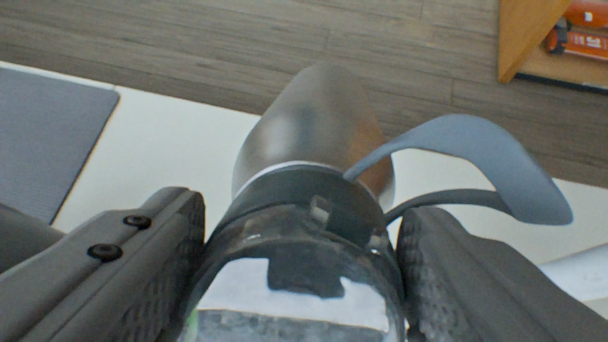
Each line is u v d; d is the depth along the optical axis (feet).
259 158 0.422
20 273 0.167
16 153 1.444
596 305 1.241
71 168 1.419
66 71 5.346
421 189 1.413
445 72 5.406
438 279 0.248
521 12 5.033
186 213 0.281
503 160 0.219
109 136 1.497
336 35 5.688
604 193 1.413
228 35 5.666
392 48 5.589
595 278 0.543
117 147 1.476
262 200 0.296
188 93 5.203
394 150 0.334
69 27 5.704
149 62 5.431
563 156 4.839
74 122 1.506
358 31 5.728
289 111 0.485
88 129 1.492
